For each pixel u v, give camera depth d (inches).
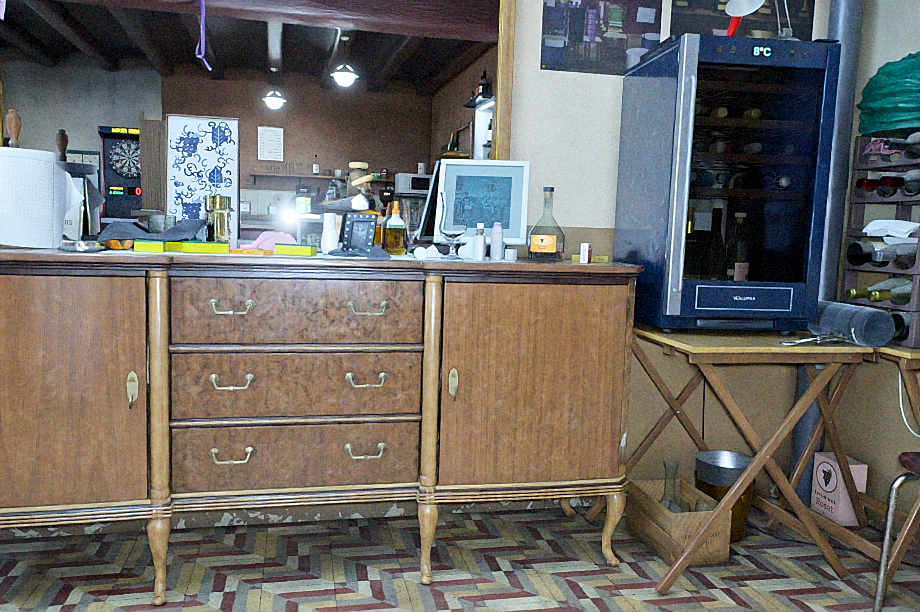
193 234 85.62
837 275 111.25
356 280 82.02
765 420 116.88
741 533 101.09
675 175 85.96
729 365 114.45
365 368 83.30
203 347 79.15
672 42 88.37
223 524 100.49
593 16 103.75
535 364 85.78
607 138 106.18
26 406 74.64
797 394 114.84
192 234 85.33
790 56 85.94
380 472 85.00
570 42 103.44
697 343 83.18
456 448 85.09
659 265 90.01
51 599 80.50
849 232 95.18
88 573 86.47
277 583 85.16
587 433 88.30
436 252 89.69
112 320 75.63
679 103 85.36
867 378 109.76
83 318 74.94
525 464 86.89
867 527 107.97
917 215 101.37
